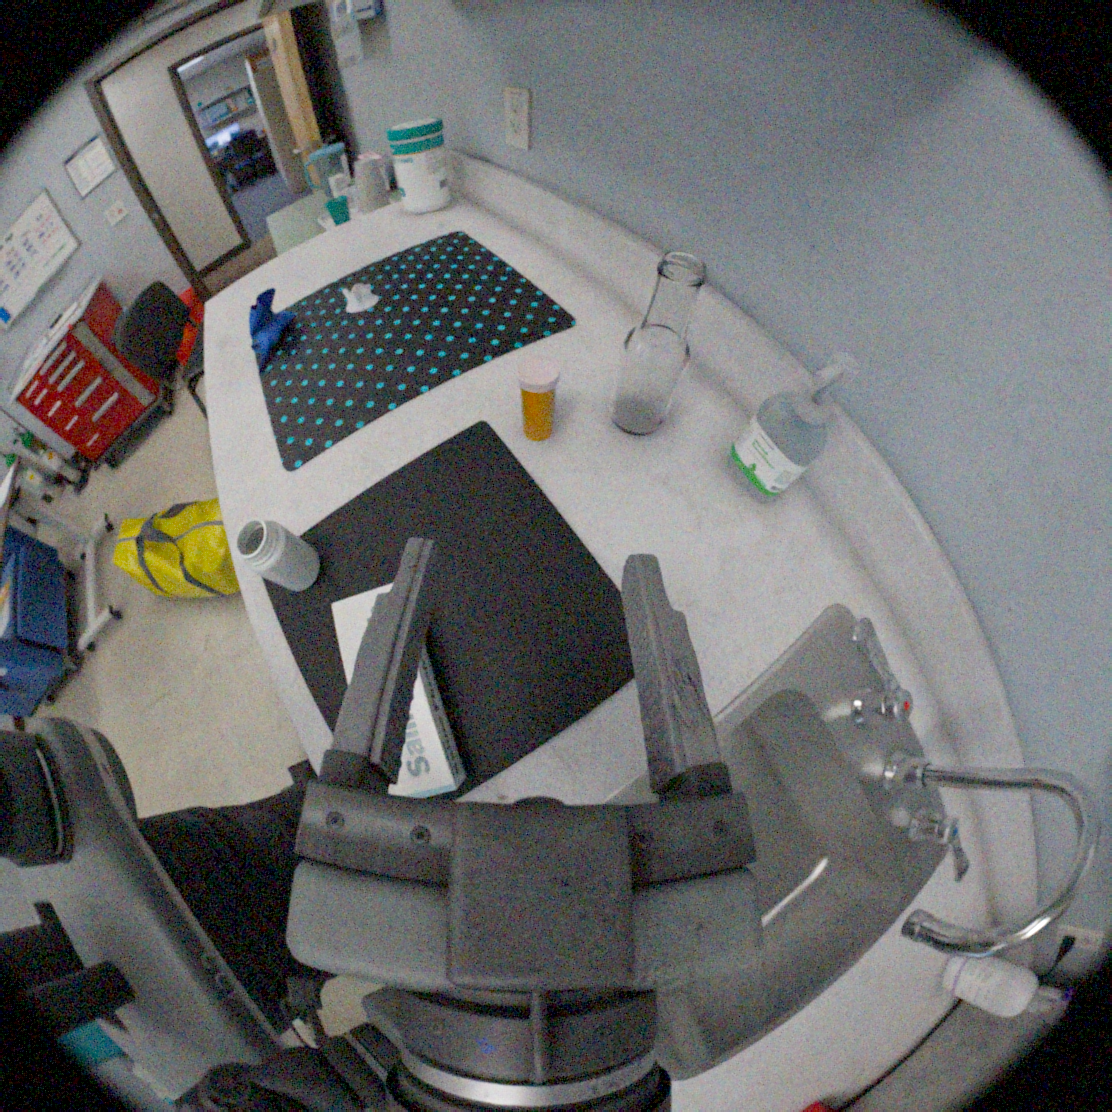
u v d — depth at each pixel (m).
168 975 0.094
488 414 0.412
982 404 0.177
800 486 0.398
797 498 0.393
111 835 0.140
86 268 0.688
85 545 1.192
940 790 0.287
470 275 0.492
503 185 0.488
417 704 0.277
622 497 0.385
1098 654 0.108
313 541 0.361
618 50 0.179
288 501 0.378
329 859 0.065
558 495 0.384
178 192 1.204
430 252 0.517
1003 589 0.218
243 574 0.352
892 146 0.101
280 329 0.444
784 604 0.357
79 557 1.262
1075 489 0.115
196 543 0.967
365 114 0.650
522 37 0.212
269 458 0.394
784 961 0.288
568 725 0.318
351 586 0.348
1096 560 0.106
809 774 0.377
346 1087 0.068
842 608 0.354
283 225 0.806
